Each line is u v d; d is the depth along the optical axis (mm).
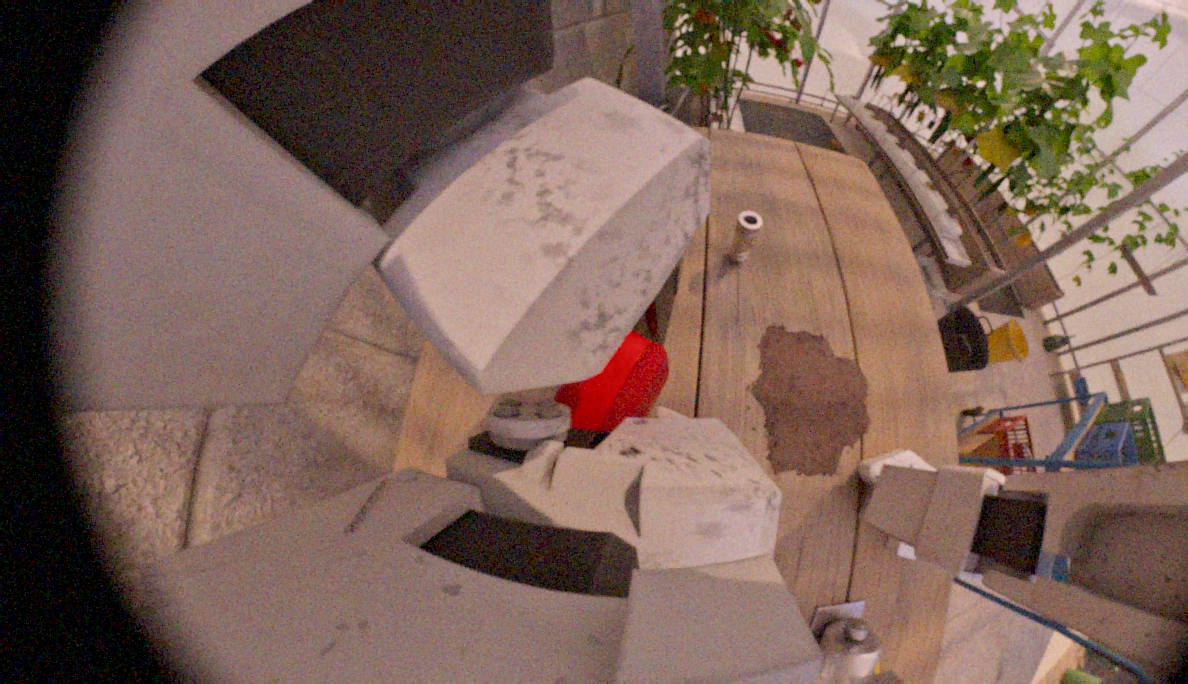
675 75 465
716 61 436
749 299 212
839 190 287
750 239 190
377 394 143
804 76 1989
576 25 367
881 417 161
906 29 911
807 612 91
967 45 452
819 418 163
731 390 178
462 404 166
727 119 679
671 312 203
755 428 164
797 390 174
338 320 108
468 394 170
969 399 844
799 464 150
